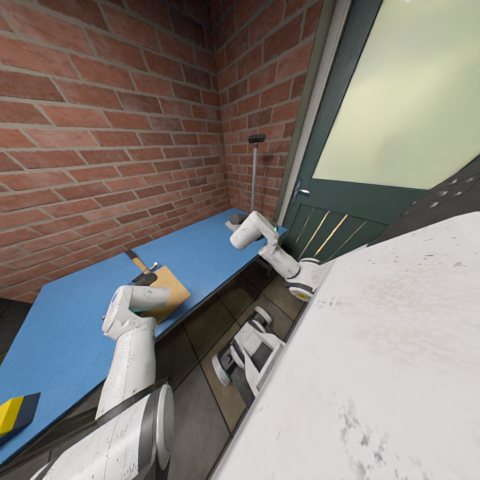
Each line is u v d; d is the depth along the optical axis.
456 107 0.398
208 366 0.860
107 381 0.172
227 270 0.581
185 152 0.872
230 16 0.577
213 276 0.557
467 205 0.087
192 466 0.589
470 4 0.323
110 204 0.736
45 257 0.664
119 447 0.120
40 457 0.623
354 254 0.082
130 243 0.928
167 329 0.408
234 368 0.729
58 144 0.524
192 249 0.720
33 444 0.274
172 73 0.643
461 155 0.431
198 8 0.594
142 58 0.558
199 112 0.809
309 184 0.837
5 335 1.072
